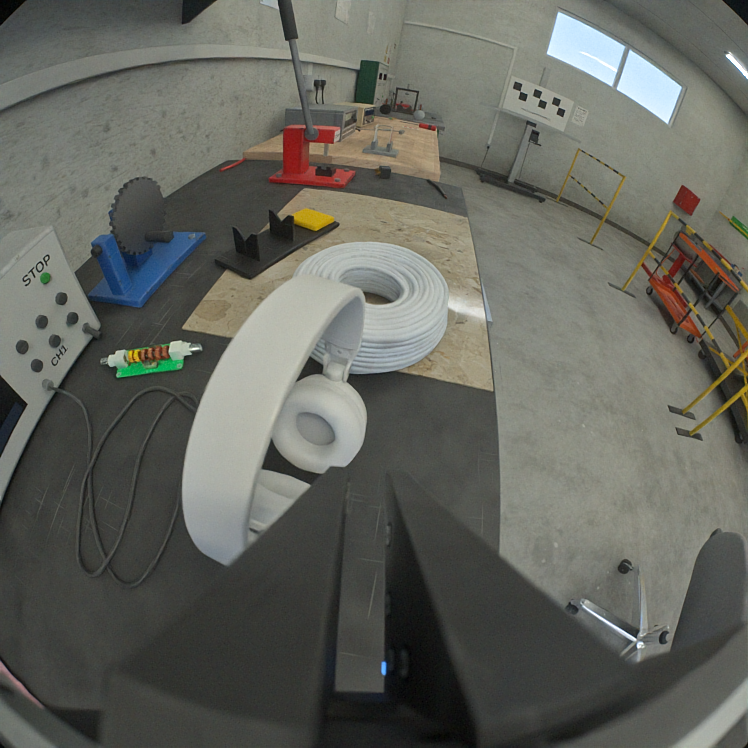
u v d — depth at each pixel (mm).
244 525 92
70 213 324
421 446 279
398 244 479
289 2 279
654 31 1143
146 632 148
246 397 93
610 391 1583
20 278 160
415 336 287
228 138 705
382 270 342
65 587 143
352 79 1567
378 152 843
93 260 394
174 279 375
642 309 2350
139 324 320
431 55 2685
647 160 2909
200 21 323
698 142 2180
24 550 144
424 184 704
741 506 1154
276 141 896
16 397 179
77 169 295
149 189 311
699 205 2991
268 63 674
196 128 553
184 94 446
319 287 127
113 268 291
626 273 2805
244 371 96
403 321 287
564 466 1252
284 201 547
